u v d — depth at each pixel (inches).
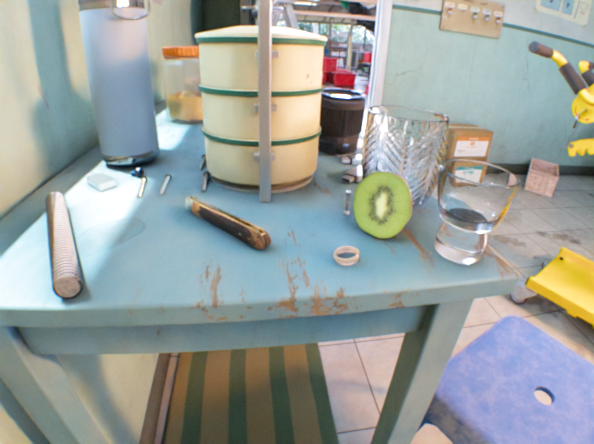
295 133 13.93
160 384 34.35
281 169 14.33
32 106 14.75
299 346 41.87
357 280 9.67
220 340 11.13
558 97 97.15
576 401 17.74
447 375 20.03
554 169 101.22
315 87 13.94
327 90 20.13
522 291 48.62
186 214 12.76
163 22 39.55
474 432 16.66
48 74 15.98
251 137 13.43
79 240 10.72
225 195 14.46
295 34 11.98
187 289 8.94
